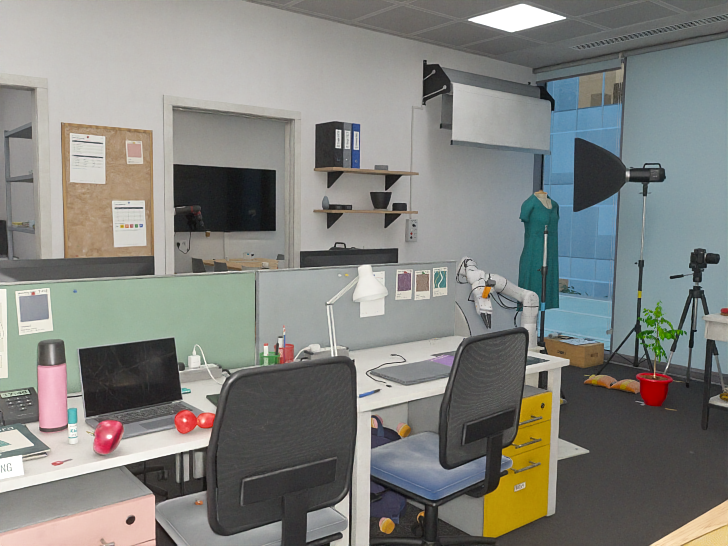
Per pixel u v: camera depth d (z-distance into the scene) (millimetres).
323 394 1849
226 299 2669
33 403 2067
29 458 1698
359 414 2274
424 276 3343
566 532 2899
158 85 4347
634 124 5919
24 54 3846
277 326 2829
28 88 3896
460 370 2174
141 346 2154
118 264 2597
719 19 4944
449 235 6149
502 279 3842
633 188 5954
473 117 5770
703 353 5532
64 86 3993
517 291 3902
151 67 4309
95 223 4156
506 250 6675
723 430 4311
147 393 2138
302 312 2903
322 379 1836
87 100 4081
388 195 5367
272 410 1760
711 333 4256
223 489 1735
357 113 5375
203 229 8398
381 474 2395
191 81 4484
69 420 1816
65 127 4002
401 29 5357
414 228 5807
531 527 2940
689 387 5379
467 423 2223
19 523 1655
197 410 2109
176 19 4386
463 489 2360
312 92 5091
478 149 6299
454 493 2326
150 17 4279
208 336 2633
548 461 2980
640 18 4960
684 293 5635
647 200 5855
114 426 1733
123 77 4204
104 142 4149
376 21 5142
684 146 5578
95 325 2357
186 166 8190
